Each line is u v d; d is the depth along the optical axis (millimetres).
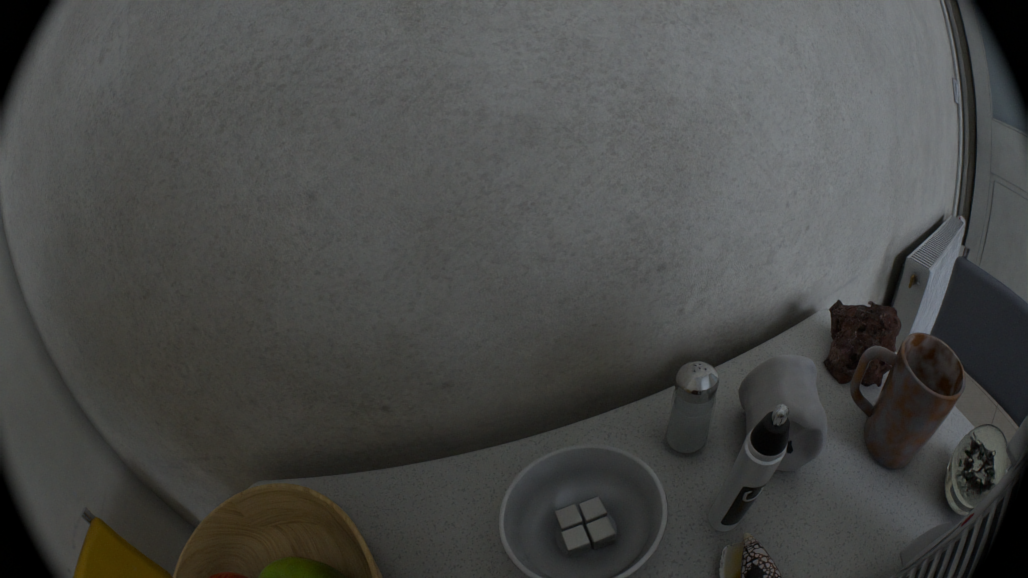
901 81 214
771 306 329
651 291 284
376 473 294
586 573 170
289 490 207
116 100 112
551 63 192
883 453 137
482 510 245
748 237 279
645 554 146
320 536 206
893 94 225
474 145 209
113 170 138
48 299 137
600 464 228
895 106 235
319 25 152
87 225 142
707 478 217
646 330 302
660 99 212
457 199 223
